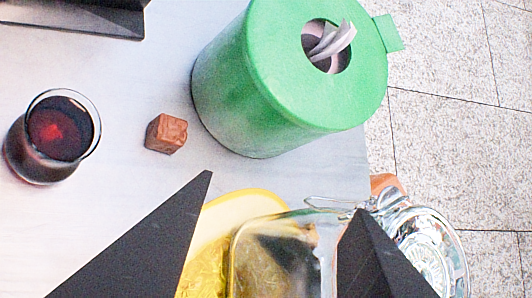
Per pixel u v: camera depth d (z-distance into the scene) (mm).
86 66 569
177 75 610
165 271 91
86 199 534
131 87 584
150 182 566
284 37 528
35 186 517
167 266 92
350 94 544
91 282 84
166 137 555
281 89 515
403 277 106
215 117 586
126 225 544
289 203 626
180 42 623
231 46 546
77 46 571
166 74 605
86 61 571
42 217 512
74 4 575
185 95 608
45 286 496
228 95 557
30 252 499
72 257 514
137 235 96
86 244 523
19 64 540
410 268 108
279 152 606
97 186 542
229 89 553
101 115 563
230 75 548
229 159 610
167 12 626
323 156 662
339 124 534
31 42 551
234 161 612
